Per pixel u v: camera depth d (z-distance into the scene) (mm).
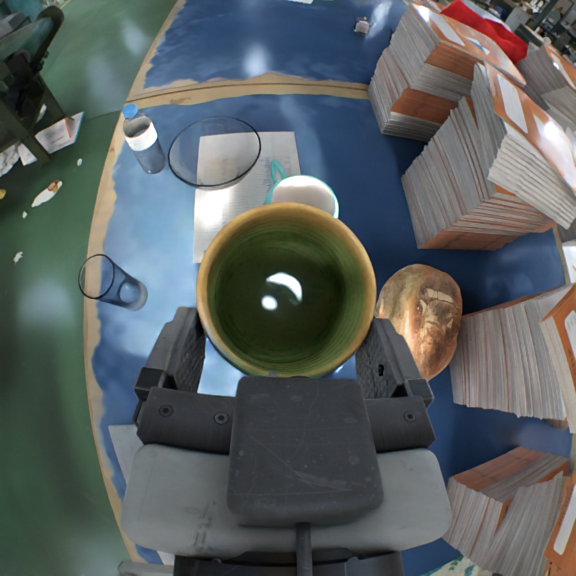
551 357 235
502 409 328
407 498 57
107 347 432
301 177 426
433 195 456
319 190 447
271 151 555
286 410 60
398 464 66
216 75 609
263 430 55
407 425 79
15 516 728
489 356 369
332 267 188
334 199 418
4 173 1253
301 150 563
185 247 489
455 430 454
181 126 554
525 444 454
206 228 501
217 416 78
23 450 888
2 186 1237
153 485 55
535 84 414
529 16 2440
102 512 889
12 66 577
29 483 834
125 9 1935
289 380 67
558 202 283
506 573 169
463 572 351
